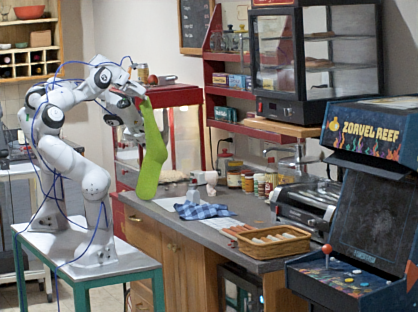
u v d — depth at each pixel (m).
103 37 6.705
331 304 2.849
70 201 6.371
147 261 3.912
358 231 3.018
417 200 2.774
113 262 3.893
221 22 4.751
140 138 4.632
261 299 3.409
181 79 5.387
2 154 5.804
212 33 4.738
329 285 2.846
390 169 2.786
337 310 2.818
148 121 4.323
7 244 6.225
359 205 3.047
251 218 3.954
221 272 3.734
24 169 5.797
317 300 2.931
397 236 2.823
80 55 6.891
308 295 2.984
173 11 5.385
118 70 4.259
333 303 2.837
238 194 4.472
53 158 3.850
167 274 4.213
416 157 2.696
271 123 3.491
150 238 4.372
